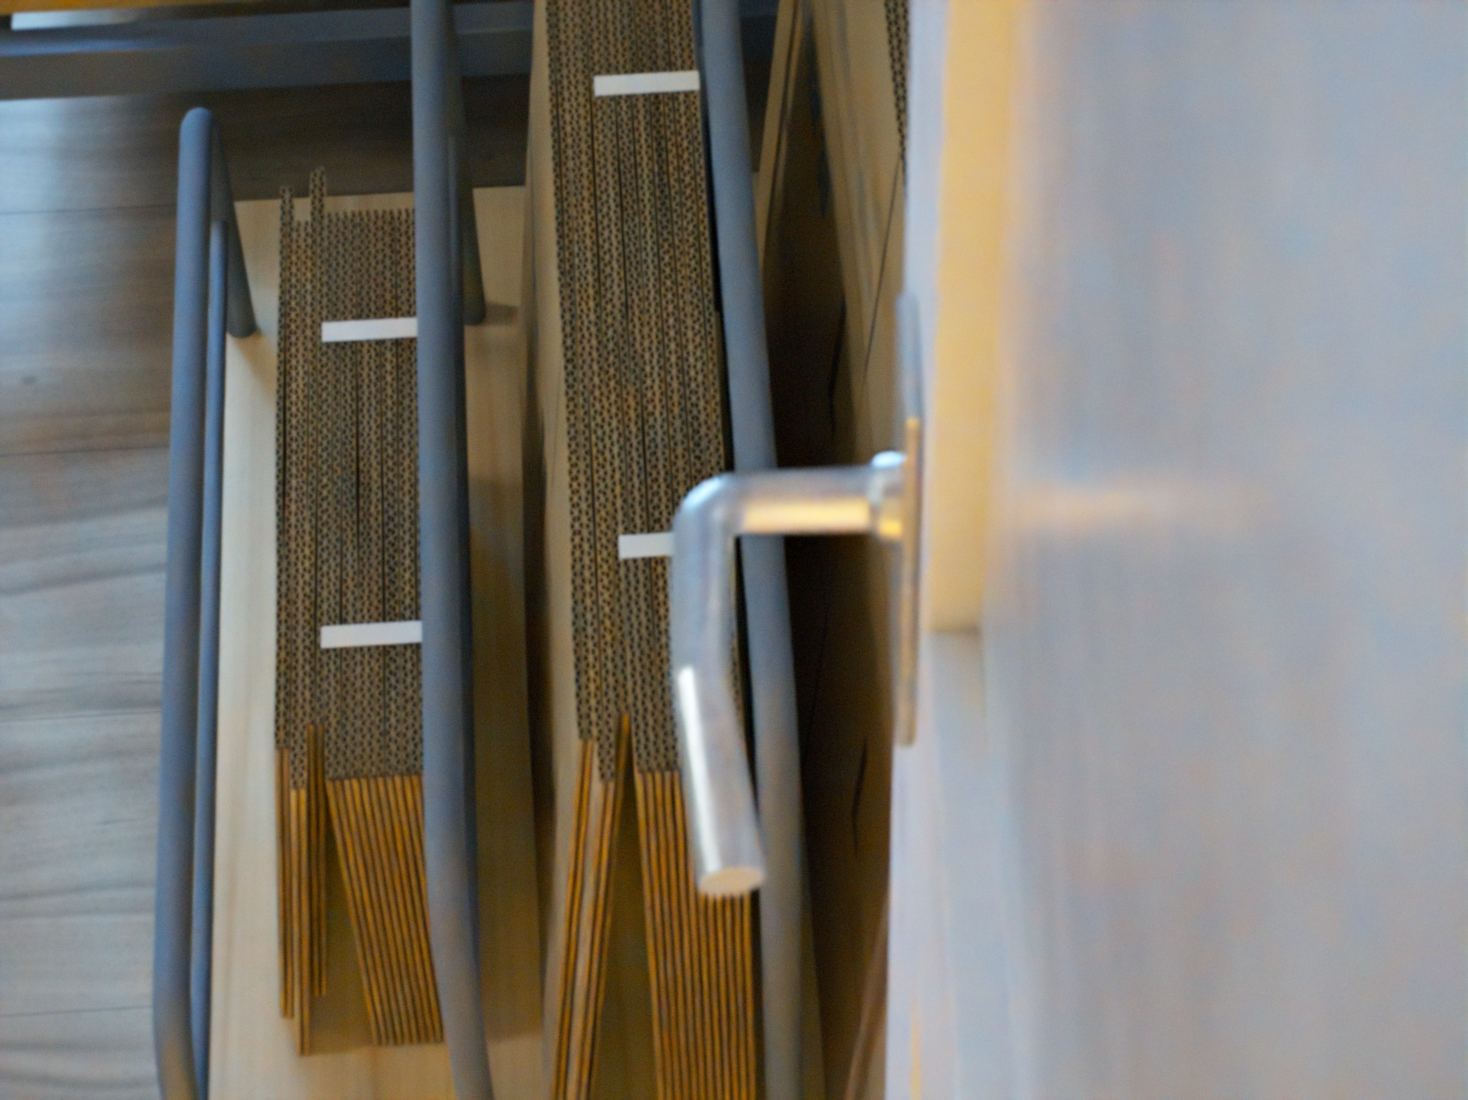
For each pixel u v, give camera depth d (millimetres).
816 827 2052
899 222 1728
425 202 1943
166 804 1878
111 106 2525
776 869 1692
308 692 1865
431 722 1759
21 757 2227
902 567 1037
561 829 1833
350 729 1855
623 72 1936
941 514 981
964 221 893
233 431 2278
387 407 1966
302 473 1944
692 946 1809
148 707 2246
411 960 1967
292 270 2023
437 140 1968
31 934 2158
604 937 1859
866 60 1841
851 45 1892
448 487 1838
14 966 2146
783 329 2195
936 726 1003
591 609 1744
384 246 2030
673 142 1908
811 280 2061
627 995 2050
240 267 2273
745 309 1741
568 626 1760
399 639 1880
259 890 2092
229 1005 2051
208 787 2007
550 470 1935
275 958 2067
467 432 2274
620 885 2090
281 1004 2033
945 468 966
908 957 1193
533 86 2090
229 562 2222
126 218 2468
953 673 1012
